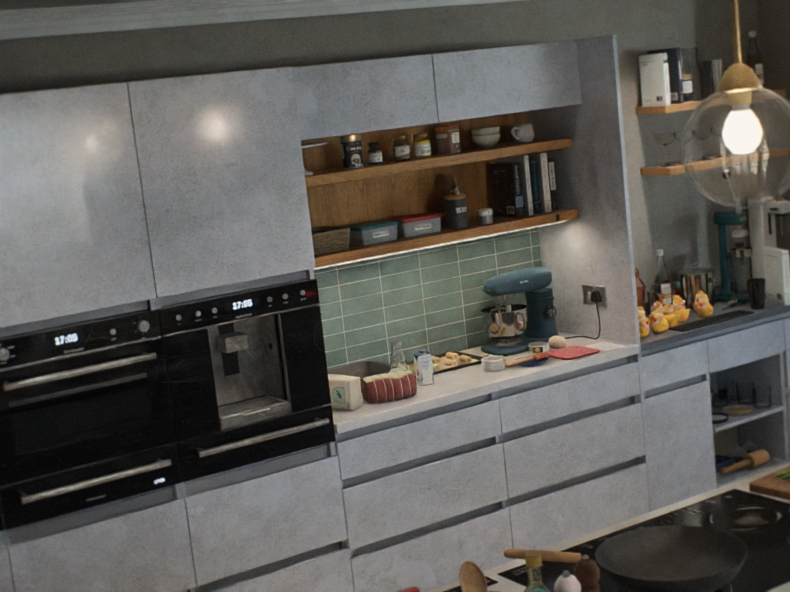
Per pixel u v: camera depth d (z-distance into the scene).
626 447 5.465
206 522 4.452
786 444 6.190
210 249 4.380
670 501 5.779
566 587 2.555
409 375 4.947
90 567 4.242
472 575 2.388
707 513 3.341
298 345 4.589
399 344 5.060
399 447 4.852
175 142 4.283
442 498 4.976
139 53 4.818
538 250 5.878
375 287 5.431
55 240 4.095
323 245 5.002
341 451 4.718
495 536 5.129
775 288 6.137
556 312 5.866
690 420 5.806
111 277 4.202
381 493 4.826
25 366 4.120
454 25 5.556
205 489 4.492
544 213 5.583
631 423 5.470
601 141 5.414
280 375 4.619
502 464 5.119
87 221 4.145
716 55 6.395
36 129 4.035
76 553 4.212
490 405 5.065
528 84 5.315
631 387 5.454
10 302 4.034
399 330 5.512
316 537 4.691
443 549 4.998
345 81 4.857
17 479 4.090
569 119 5.559
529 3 5.760
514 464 5.151
